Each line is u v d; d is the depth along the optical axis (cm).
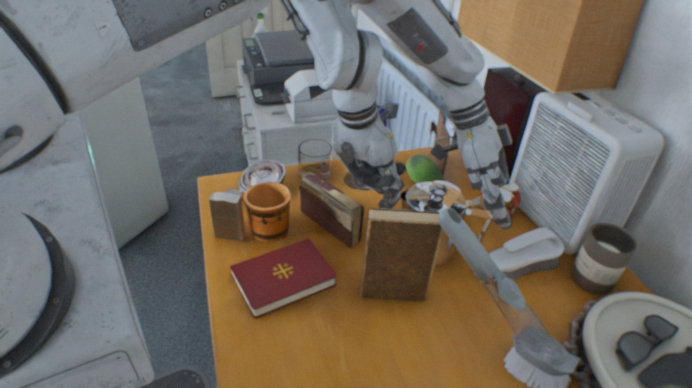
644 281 85.0
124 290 40.3
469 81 67.9
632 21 76.1
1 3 23.6
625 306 71.5
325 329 71.9
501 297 62.9
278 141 150.0
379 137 66.4
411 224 66.9
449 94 69.4
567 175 90.6
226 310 74.3
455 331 72.1
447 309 75.8
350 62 56.3
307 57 175.1
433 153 77.7
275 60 171.8
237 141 262.3
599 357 62.0
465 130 71.9
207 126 276.2
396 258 71.2
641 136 73.3
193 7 31.4
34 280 32.5
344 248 87.3
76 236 44.6
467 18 103.7
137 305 164.0
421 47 59.5
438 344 70.1
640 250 85.2
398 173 72.2
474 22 101.3
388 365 66.9
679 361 60.8
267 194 90.3
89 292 38.8
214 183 103.3
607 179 74.5
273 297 73.9
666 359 61.5
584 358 66.8
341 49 55.6
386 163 68.8
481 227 93.3
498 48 94.3
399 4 52.2
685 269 75.7
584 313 73.5
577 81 80.5
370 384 64.3
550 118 91.2
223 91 307.1
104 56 27.7
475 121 70.4
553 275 82.6
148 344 150.7
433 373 65.9
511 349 69.4
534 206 94.1
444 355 68.5
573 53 76.6
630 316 69.9
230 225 85.9
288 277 77.6
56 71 25.6
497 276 63.2
